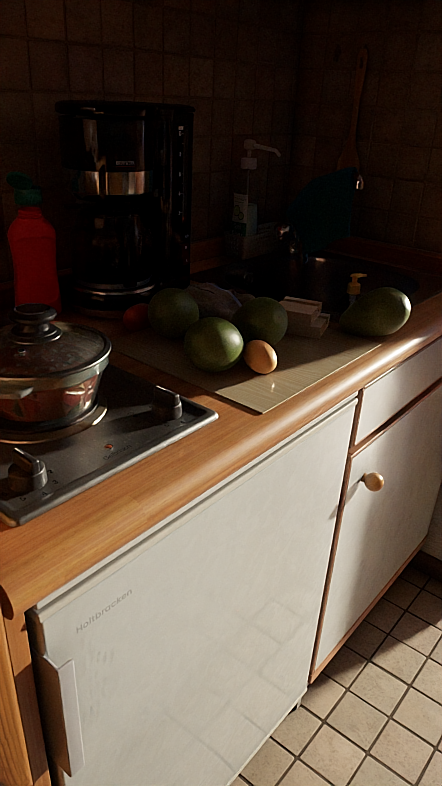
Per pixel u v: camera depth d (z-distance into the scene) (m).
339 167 1.473
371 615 1.564
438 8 1.226
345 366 0.879
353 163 1.446
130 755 0.735
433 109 1.300
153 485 0.593
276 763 1.202
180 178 1.025
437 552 1.677
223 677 0.879
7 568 0.482
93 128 0.874
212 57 1.238
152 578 0.640
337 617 1.241
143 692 0.708
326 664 1.295
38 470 0.564
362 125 1.412
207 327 0.775
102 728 0.663
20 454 0.567
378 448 1.082
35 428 0.655
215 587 0.762
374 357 0.917
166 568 0.656
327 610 1.170
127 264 0.941
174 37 1.143
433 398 1.255
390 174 1.407
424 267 1.408
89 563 0.523
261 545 0.829
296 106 1.505
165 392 0.699
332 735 1.262
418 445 1.285
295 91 1.487
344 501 1.035
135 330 0.952
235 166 1.406
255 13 1.289
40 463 0.579
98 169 0.900
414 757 1.225
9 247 1.022
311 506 0.924
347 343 0.956
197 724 0.863
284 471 0.807
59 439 0.655
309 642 1.148
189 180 1.050
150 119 0.968
